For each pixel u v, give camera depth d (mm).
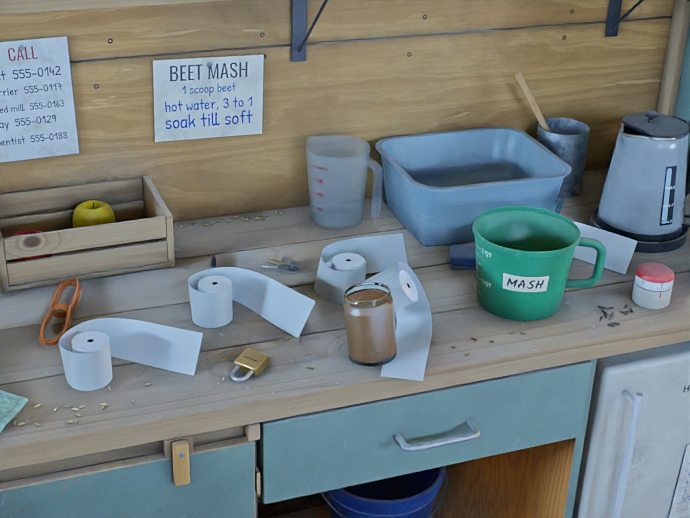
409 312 1737
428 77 2119
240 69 1973
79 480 1498
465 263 1904
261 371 1604
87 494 1513
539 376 1713
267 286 1748
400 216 2071
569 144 2152
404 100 2123
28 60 1835
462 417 1694
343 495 2220
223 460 1569
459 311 1787
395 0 2024
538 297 1736
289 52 1997
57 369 1602
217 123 2004
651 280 1787
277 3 1948
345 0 1990
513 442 1757
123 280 1850
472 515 2283
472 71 2147
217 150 2033
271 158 2079
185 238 1998
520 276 1713
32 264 1793
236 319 1745
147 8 1871
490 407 1705
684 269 1943
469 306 1804
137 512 1557
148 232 1847
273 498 1633
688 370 1845
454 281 1879
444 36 2092
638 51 2263
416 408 1653
